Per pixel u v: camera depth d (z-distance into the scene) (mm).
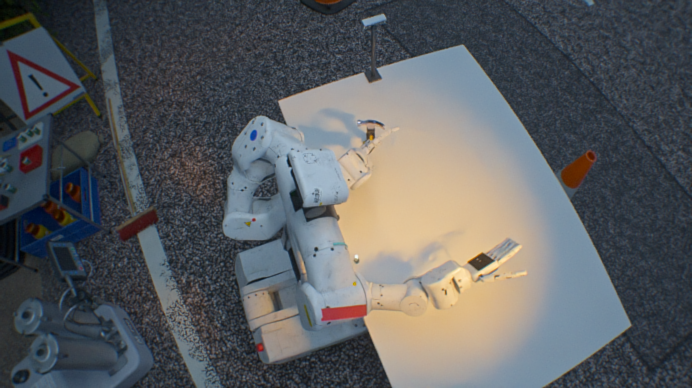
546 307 1157
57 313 1343
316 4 2874
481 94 1531
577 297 1159
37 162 1553
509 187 1349
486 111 1493
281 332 1530
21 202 1499
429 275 1020
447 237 1284
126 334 1721
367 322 1182
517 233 1274
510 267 1226
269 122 924
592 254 1218
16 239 1958
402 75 1587
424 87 1555
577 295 1162
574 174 1490
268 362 1505
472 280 1009
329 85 1582
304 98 1559
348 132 1478
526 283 1198
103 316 1755
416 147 1436
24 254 2108
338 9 2840
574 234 1256
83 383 1512
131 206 2191
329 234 809
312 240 802
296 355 1550
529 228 1279
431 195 1352
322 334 1520
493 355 1108
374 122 1318
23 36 1879
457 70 1590
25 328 1215
